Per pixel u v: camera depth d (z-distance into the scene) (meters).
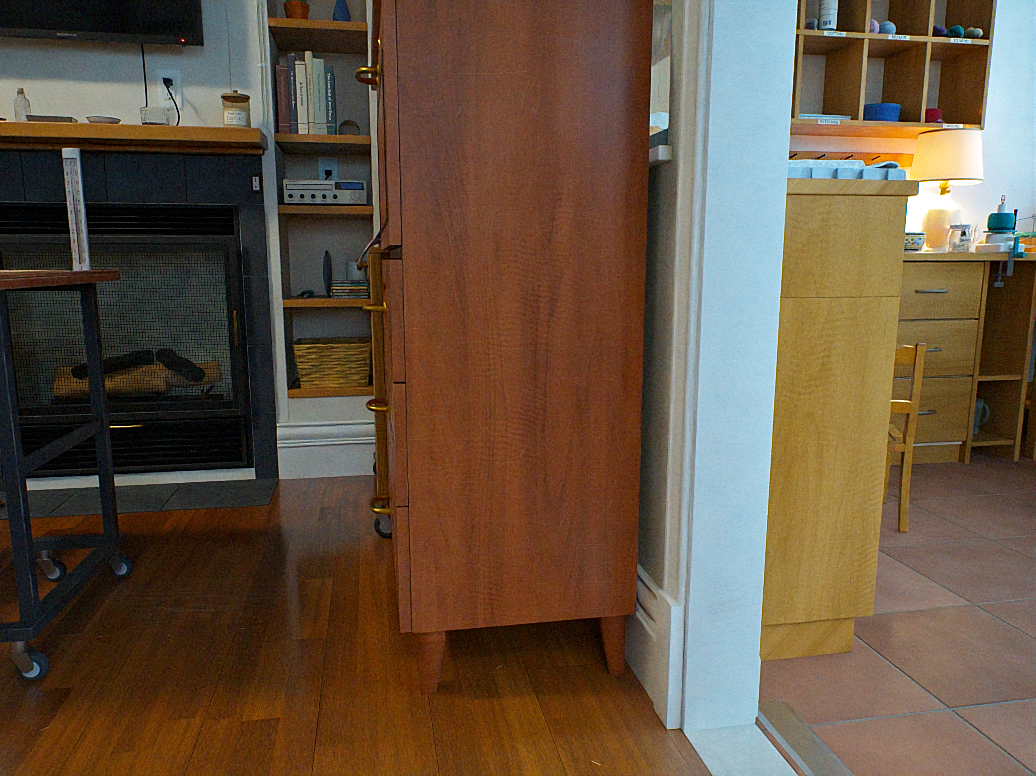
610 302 1.240
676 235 1.130
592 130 1.188
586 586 1.318
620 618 1.356
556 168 1.188
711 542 1.156
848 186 1.275
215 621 1.579
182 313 2.708
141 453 2.516
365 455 2.636
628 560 1.324
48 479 2.480
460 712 1.261
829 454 1.360
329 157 2.734
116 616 1.601
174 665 1.408
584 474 1.283
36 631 1.348
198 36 2.247
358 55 2.699
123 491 2.447
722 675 1.199
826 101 3.015
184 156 2.381
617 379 1.265
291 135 2.433
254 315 2.497
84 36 2.195
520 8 1.139
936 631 1.531
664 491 1.253
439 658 1.307
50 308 2.628
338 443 2.608
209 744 1.179
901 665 1.403
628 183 1.213
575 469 1.278
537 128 1.173
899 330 2.643
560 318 1.230
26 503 1.335
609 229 1.220
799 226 1.277
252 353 2.517
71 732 1.209
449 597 1.276
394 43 1.117
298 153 2.703
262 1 2.354
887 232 1.307
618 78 1.182
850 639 1.447
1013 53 3.161
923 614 1.604
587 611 1.327
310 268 2.791
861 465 1.376
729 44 1.033
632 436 1.287
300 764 1.132
